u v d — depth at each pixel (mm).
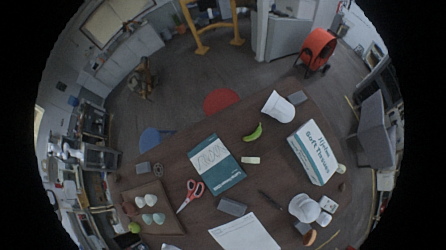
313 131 288
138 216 378
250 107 434
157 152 464
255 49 1403
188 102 1409
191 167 412
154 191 407
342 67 1047
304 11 517
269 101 330
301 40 1007
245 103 443
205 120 458
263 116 412
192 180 387
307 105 382
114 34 1251
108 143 1656
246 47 1535
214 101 814
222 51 1602
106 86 2025
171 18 1839
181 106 1415
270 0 1639
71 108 958
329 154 250
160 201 388
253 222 300
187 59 1721
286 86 427
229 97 798
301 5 439
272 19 696
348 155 739
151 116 1497
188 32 2181
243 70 1388
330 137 319
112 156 1276
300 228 223
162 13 1565
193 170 407
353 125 799
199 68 1569
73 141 806
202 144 422
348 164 705
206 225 328
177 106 1431
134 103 1720
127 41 1471
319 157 259
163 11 1521
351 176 631
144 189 419
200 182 379
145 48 1957
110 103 2108
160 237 327
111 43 1407
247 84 1309
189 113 1355
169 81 1633
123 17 1009
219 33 1844
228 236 296
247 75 1350
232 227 308
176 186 400
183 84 1532
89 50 936
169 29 2144
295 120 379
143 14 1297
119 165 1406
